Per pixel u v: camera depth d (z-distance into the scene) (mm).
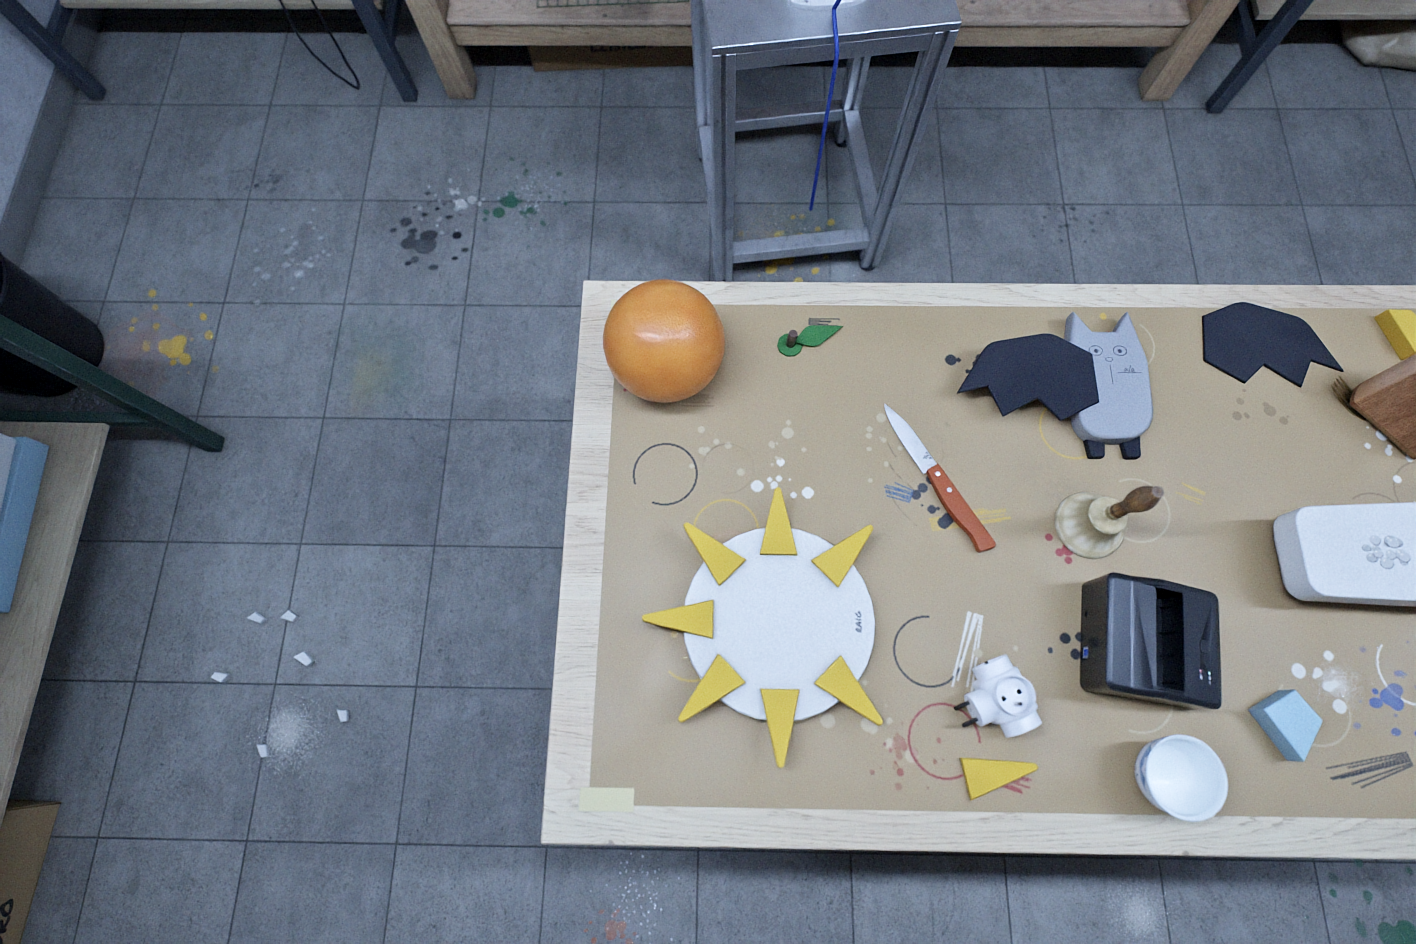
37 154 2046
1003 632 923
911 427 1005
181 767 1617
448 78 2077
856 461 992
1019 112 2110
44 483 1607
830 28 1258
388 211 2037
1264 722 876
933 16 1263
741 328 1052
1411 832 851
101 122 2137
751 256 1838
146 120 2137
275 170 2081
